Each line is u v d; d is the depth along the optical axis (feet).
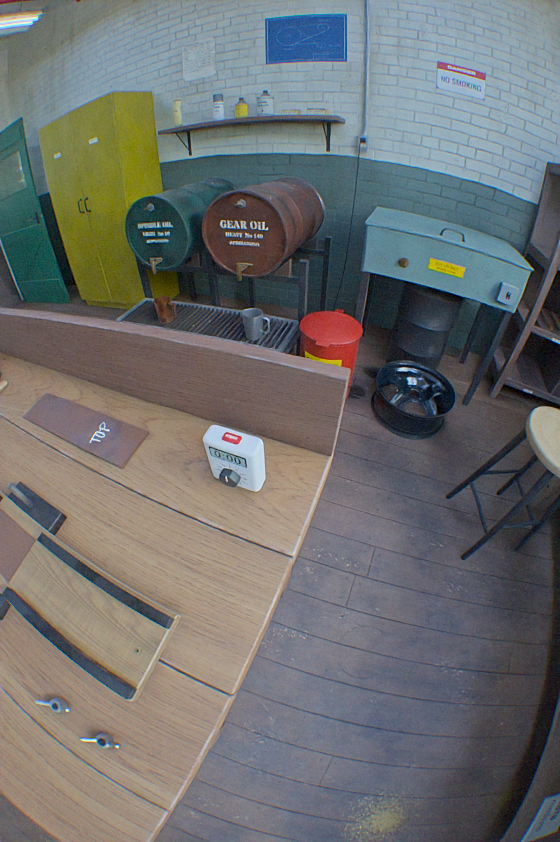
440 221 4.652
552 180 3.222
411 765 1.955
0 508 1.196
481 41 1.797
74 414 1.698
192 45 3.397
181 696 0.822
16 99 4.364
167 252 5.321
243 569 1.163
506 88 2.410
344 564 3.806
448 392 5.202
